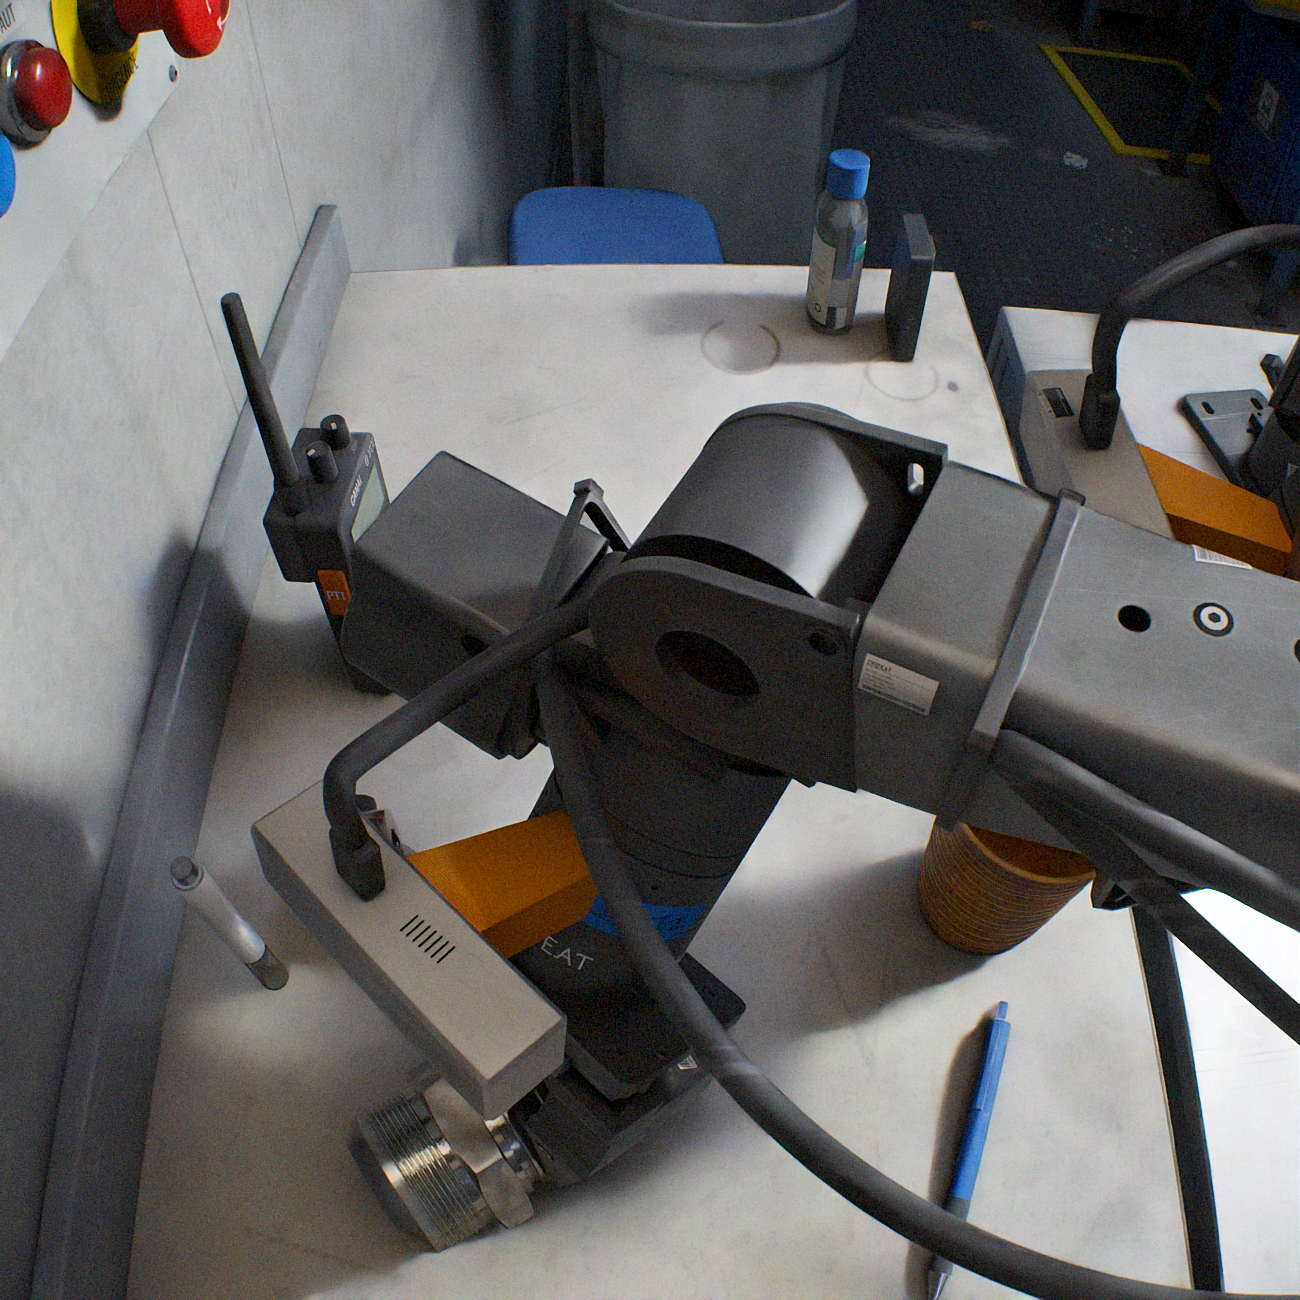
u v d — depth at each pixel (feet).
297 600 1.936
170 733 1.551
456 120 4.124
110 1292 1.176
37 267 0.863
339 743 1.760
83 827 1.353
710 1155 1.379
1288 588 0.646
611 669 0.819
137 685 1.540
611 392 2.265
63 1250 1.089
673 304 2.448
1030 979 1.522
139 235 1.483
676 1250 1.300
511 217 4.034
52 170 0.868
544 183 7.919
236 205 1.872
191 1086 1.412
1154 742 0.590
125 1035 1.333
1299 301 8.068
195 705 1.651
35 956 1.199
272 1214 1.310
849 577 0.724
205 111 1.681
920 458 0.745
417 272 2.531
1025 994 1.508
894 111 9.642
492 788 1.715
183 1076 1.420
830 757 0.757
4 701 1.165
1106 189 8.942
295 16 2.092
